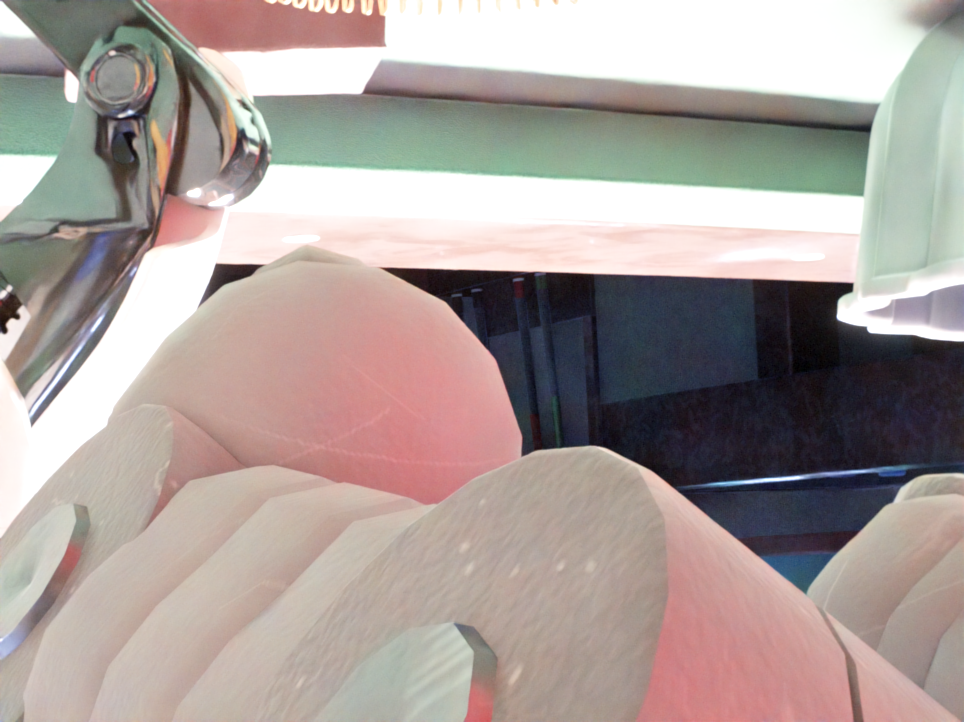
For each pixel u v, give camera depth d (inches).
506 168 31.60
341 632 2.26
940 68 27.21
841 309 29.15
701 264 39.81
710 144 33.89
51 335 14.11
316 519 2.61
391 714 2.04
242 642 2.46
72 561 3.16
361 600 2.26
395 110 31.58
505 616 2.00
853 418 149.59
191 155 13.97
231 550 2.72
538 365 239.70
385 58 30.32
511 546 2.07
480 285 240.78
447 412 3.33
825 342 162.86
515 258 38.08
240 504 2.83
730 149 34.00
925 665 4.06
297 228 33.74
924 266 27.01
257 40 20.78
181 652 2.58
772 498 206.18
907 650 4.09
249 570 2.63
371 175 30.63
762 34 29.69
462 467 3.34
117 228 13.98
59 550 3.19
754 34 29.68
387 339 3.33
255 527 2.73
